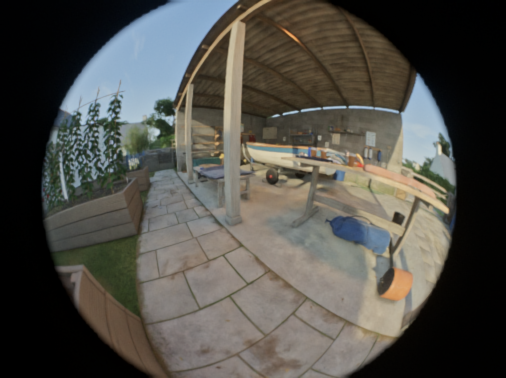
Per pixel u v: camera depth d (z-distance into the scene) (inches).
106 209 28.93
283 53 55.16
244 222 57.52
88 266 13.31
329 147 164.56
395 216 37.61
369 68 29.45
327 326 13.64
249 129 234.82
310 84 98.33
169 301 19.65
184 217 58.71
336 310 16.94
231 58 30.89
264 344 12.55
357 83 61.80
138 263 27.50
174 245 39.60
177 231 47.63
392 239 31.10
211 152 203.33
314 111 164.79
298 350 9.80
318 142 177.10
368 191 109.49
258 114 236.83
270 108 199.64
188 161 108.80
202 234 47.65
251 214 64.68
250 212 66.67
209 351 9.96
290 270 32.25
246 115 220.13
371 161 116.55
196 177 103.56
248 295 25.03
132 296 16.07
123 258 26.60
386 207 67.61
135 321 8.77
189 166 110.87
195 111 162.47
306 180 139.52
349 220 39.86
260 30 31.81
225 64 71.96
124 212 35.14
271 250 40.81
